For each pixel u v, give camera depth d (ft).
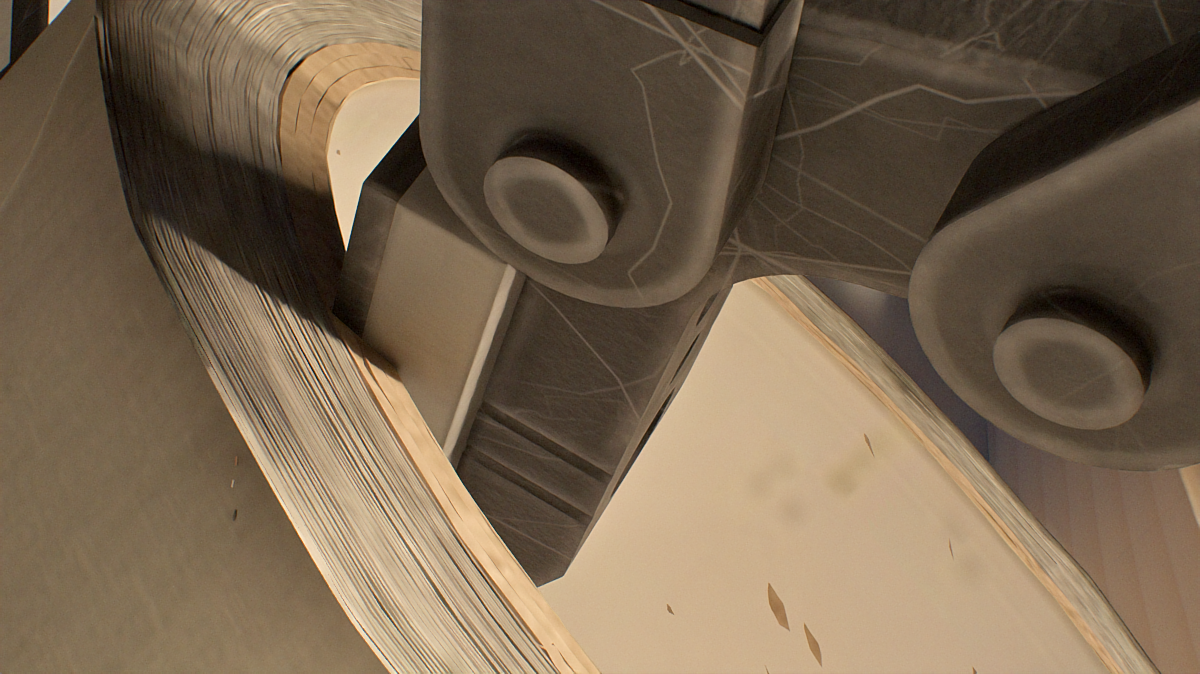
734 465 0.519
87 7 0.320
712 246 0.244
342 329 0.296
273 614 0.242
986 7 0.235
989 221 0.220
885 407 0.509
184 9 0.345
